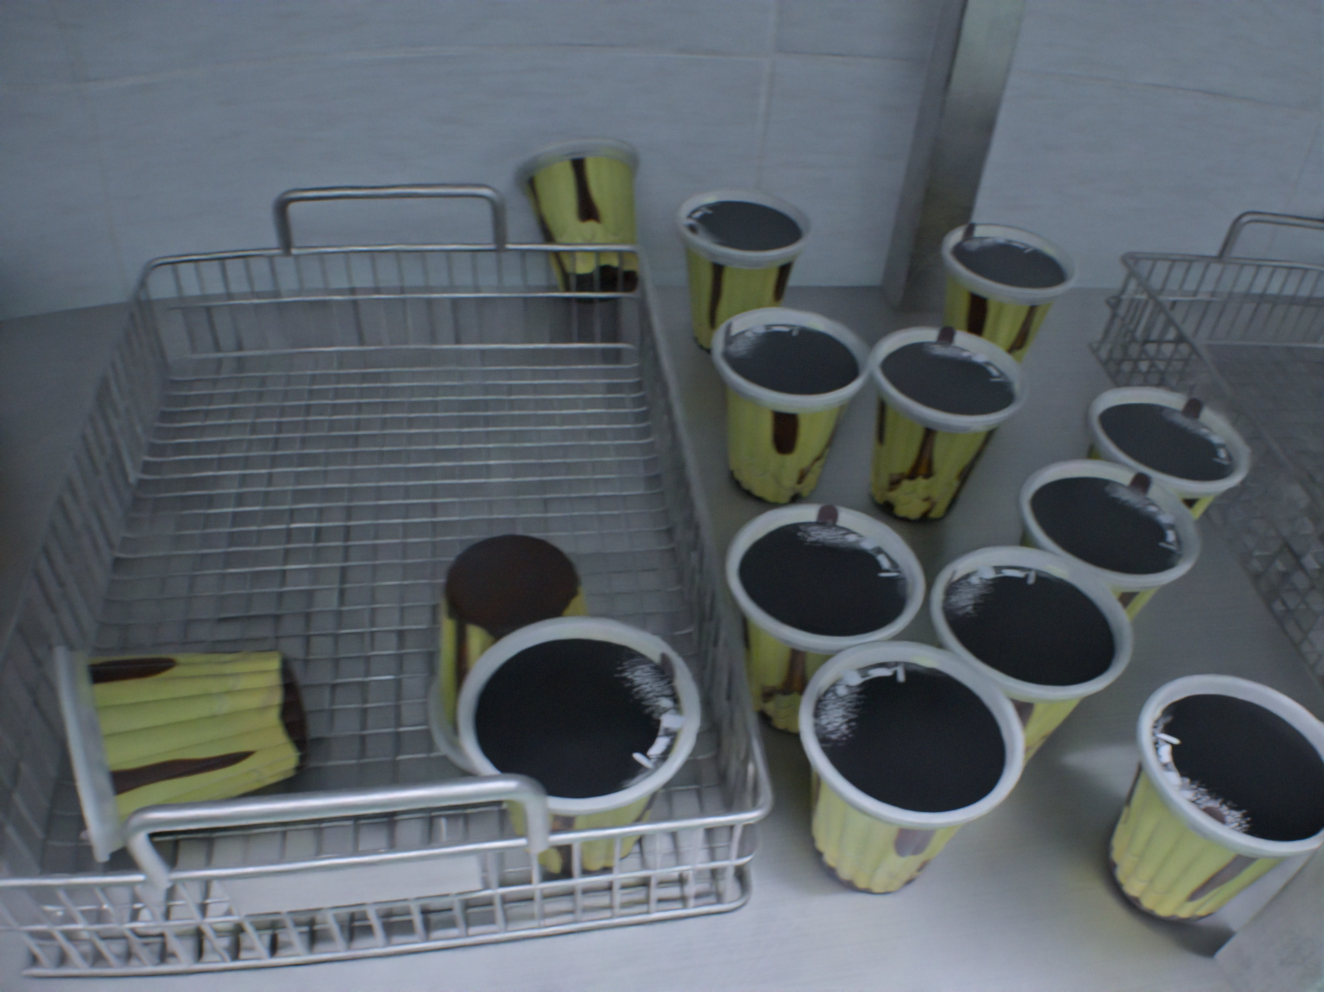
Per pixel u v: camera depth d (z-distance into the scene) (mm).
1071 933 430
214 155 643
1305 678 545
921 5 666
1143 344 669
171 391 591
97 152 614
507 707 370
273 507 539
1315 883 368
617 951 402
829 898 428
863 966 410
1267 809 384
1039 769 485
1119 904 442
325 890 342
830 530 461
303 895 342
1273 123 772
